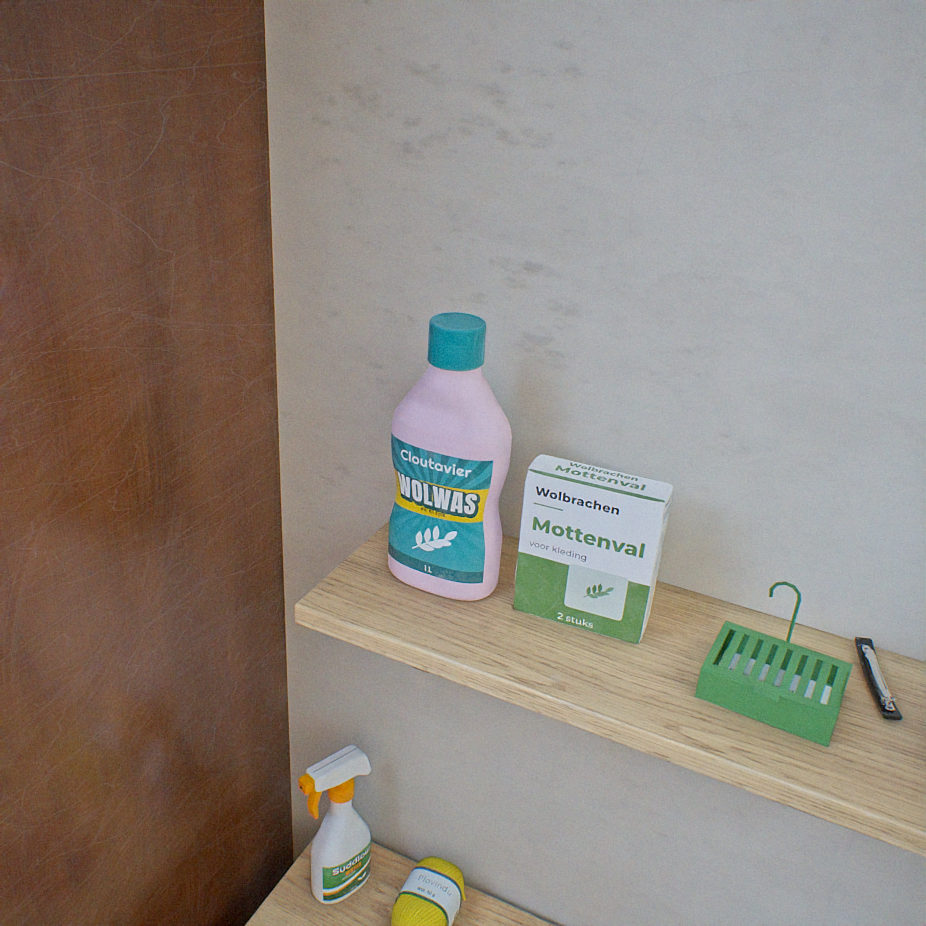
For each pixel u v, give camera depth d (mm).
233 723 1182
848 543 859
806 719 764
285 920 1203
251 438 1058
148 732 1025
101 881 1017
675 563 946
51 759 896
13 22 664
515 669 826
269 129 947
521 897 1254
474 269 911
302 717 1301
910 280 749
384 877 1267
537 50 802
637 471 923
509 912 1232
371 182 921
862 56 702
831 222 757
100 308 806
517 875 1240
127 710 982
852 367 795
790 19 712
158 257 853
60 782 916
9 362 735
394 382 1006
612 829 1132
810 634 896
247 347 1008
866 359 787
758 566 907
